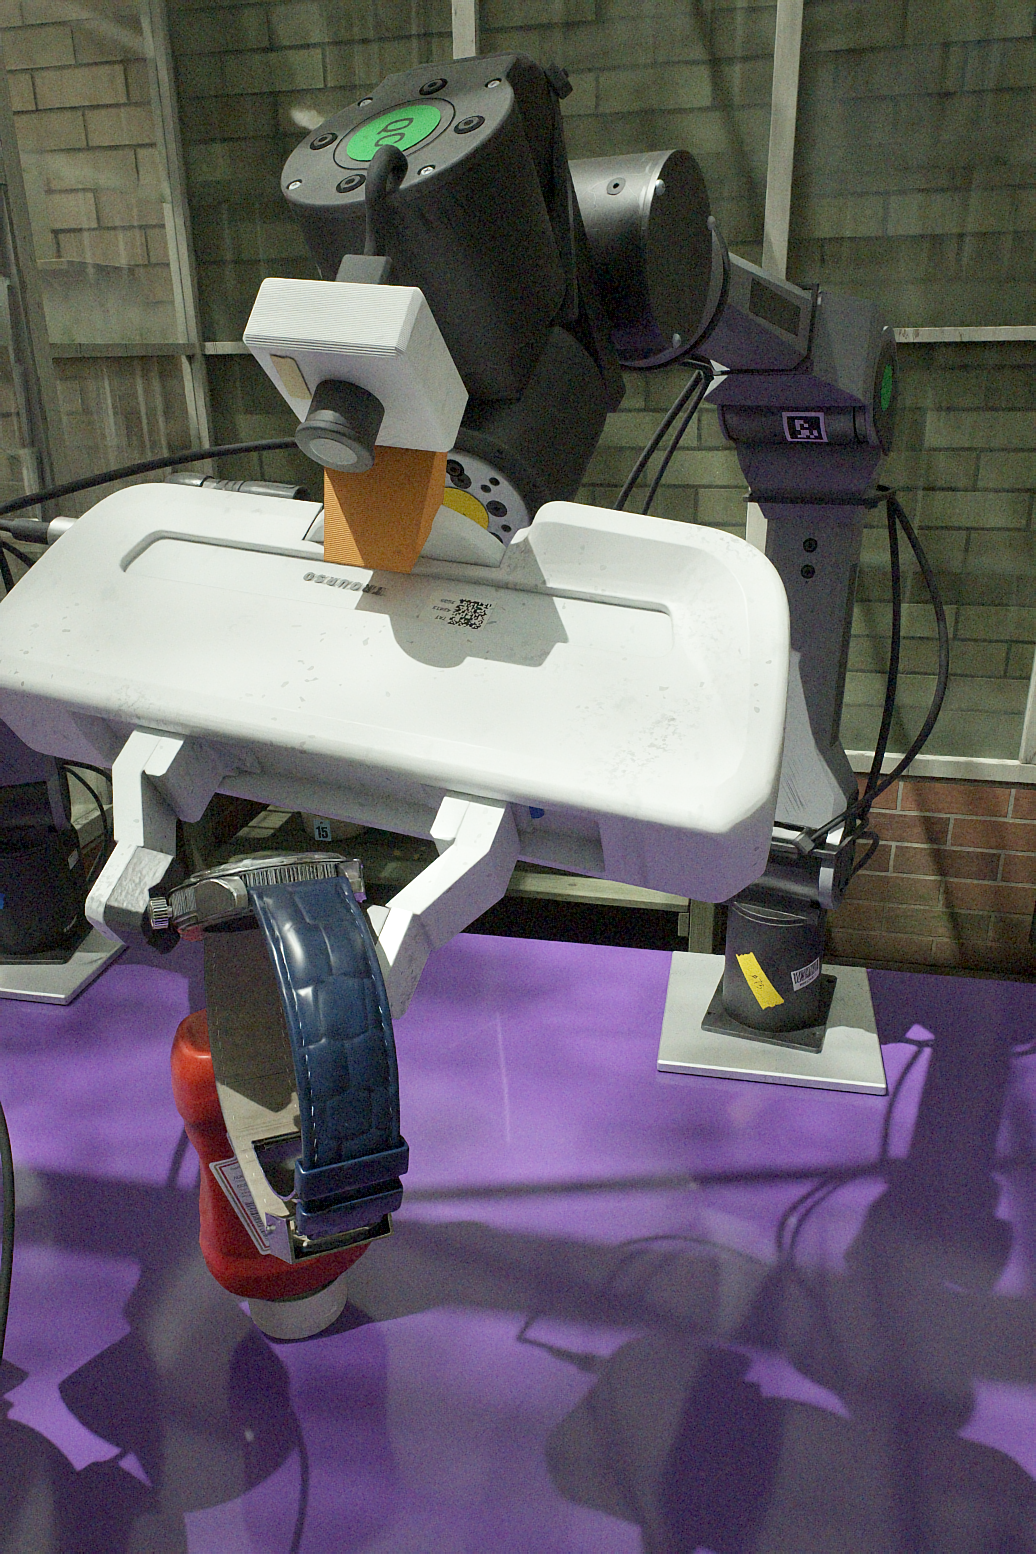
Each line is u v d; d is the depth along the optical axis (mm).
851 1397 486
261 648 256
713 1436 470
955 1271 551
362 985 202
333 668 249
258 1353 513
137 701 253
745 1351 509
